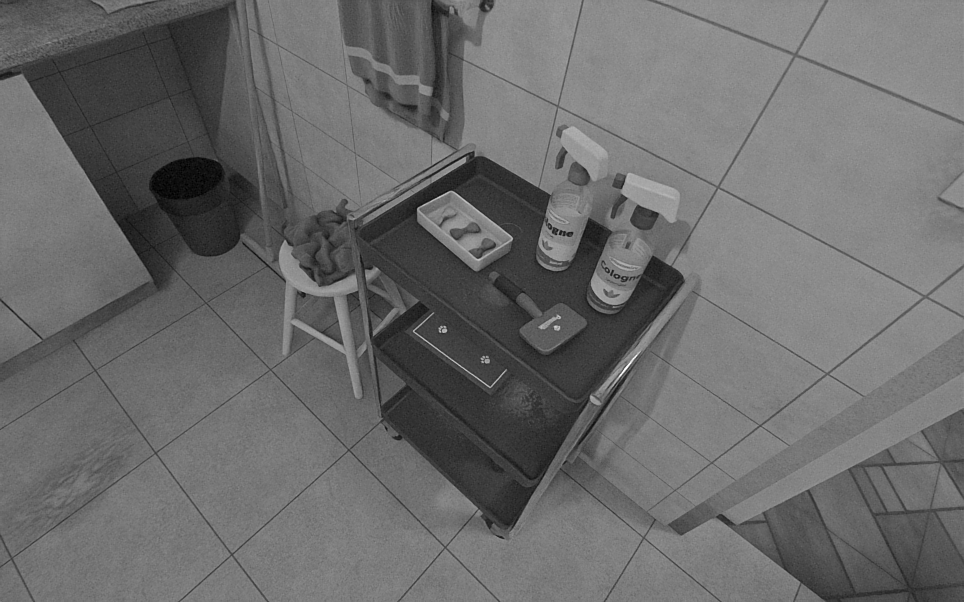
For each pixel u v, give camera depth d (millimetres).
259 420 1492
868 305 672
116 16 1158
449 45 920
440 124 972
